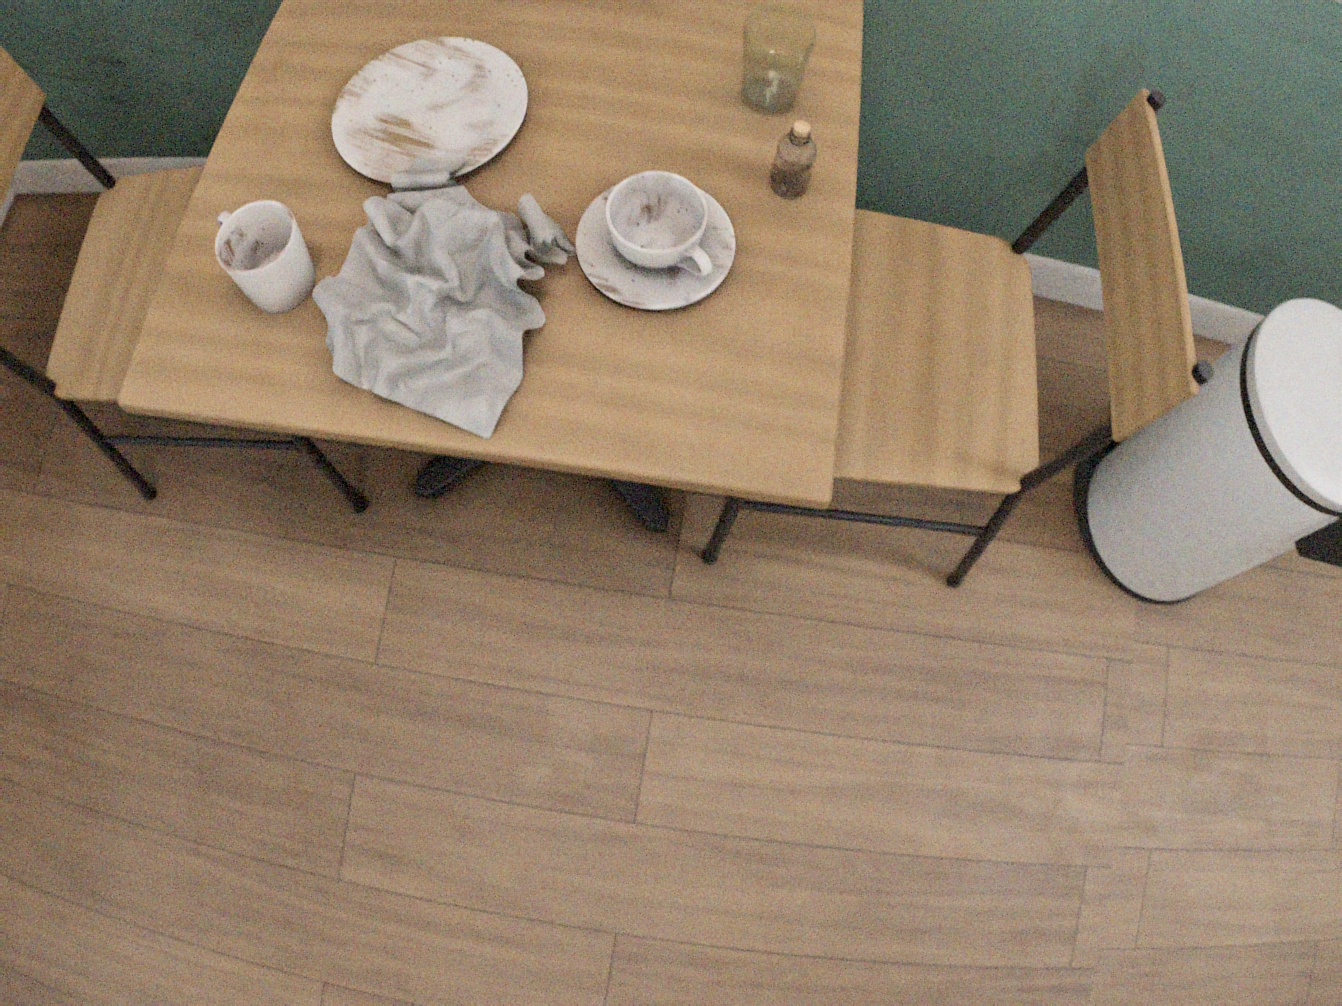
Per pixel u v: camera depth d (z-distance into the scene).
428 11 1.053
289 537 1.646
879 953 1.466
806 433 0.909
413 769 1.546
